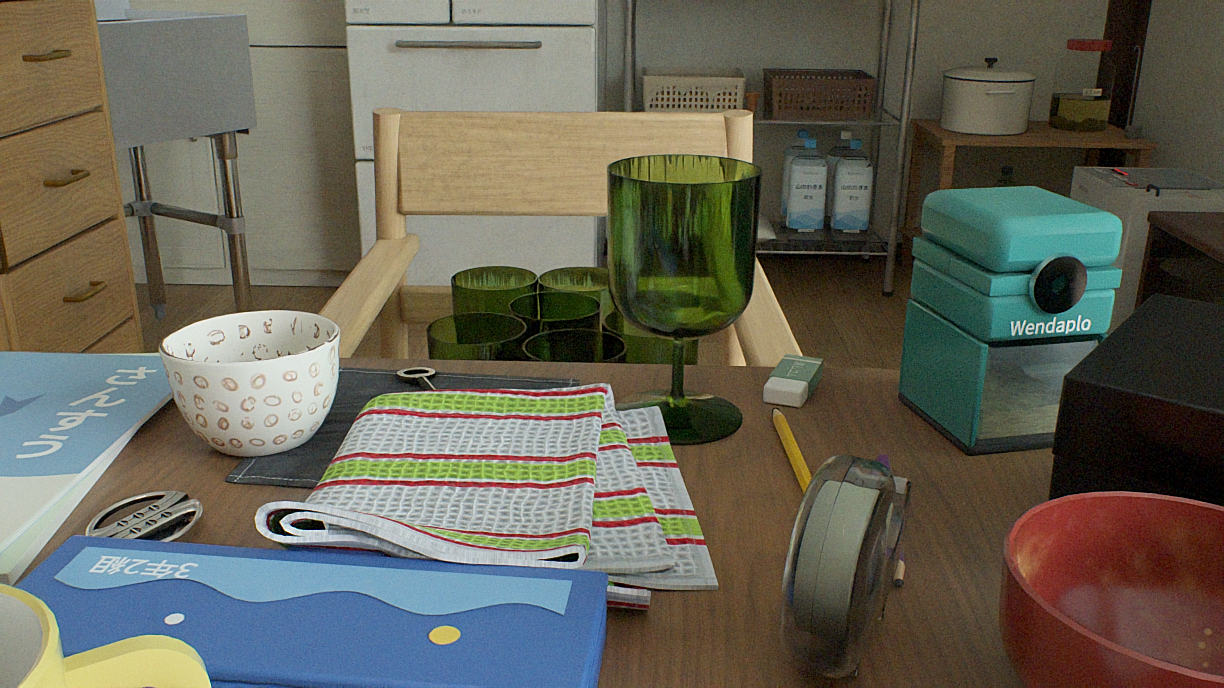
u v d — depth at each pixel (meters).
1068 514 0.377
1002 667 0.397
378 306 0.903
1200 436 0.386
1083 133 3.083
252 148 3.028
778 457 0.560
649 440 0.564
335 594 0.390
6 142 1.607
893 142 3.384
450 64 2.671
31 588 0.391
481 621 0.375
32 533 0.469
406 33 2.650
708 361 2.646
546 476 0.498
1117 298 2.503
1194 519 0.373
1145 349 0.438
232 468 0.545
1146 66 3.154
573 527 0.448
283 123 3.000
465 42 2.611
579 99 2.687
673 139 1.027
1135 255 2.467
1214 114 2.766
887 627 0.420
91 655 0.270
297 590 0.391
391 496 0.480
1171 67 3.001
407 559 0.412
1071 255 0.531
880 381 0.659
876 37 3.278
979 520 0.499
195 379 0.522
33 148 1.679
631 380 0.659
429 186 1.044
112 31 2.225
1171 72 3.000
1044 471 0.546
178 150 3.039
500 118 1.022
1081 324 0.548
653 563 0.442
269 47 2.950
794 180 3.106
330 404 0.567
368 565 0.408
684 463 0.553
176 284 3.222
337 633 0.367
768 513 0.505
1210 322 0.471
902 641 0.412
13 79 1.621
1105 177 2.642
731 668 0.396
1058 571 0.382
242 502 0.512
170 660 0.276
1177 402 0.388
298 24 2.906
